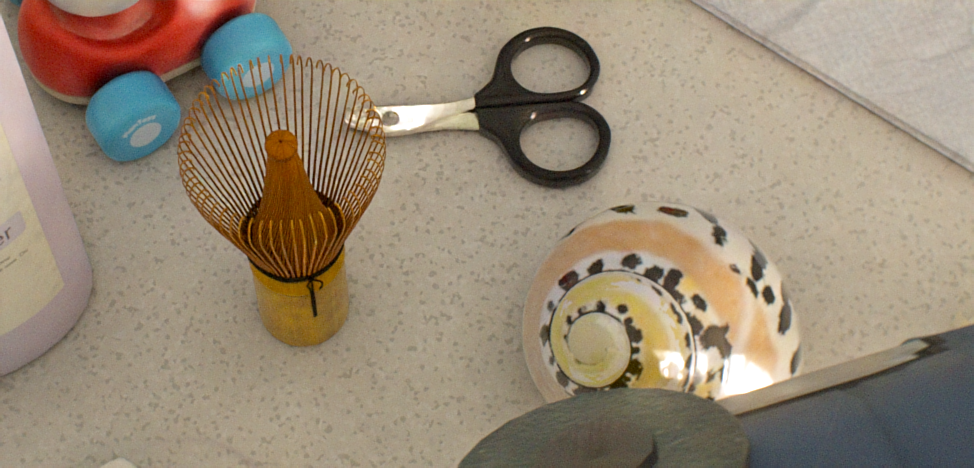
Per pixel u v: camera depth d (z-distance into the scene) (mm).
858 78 640
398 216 629
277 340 608
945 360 84
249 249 524
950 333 87
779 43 648
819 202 624
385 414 594
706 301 546
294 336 600
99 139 628
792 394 85
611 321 535
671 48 657
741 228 620
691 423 84
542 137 641
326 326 598
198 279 621
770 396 86
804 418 82
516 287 614
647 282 545
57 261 576
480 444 87
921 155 631
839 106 642
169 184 639
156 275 622
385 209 630
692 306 544
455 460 585
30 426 598
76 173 643
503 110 639
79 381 605
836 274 610
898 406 81
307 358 605
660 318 539
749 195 626
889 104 634
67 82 636
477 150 640
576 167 635
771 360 552
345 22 669
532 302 571
